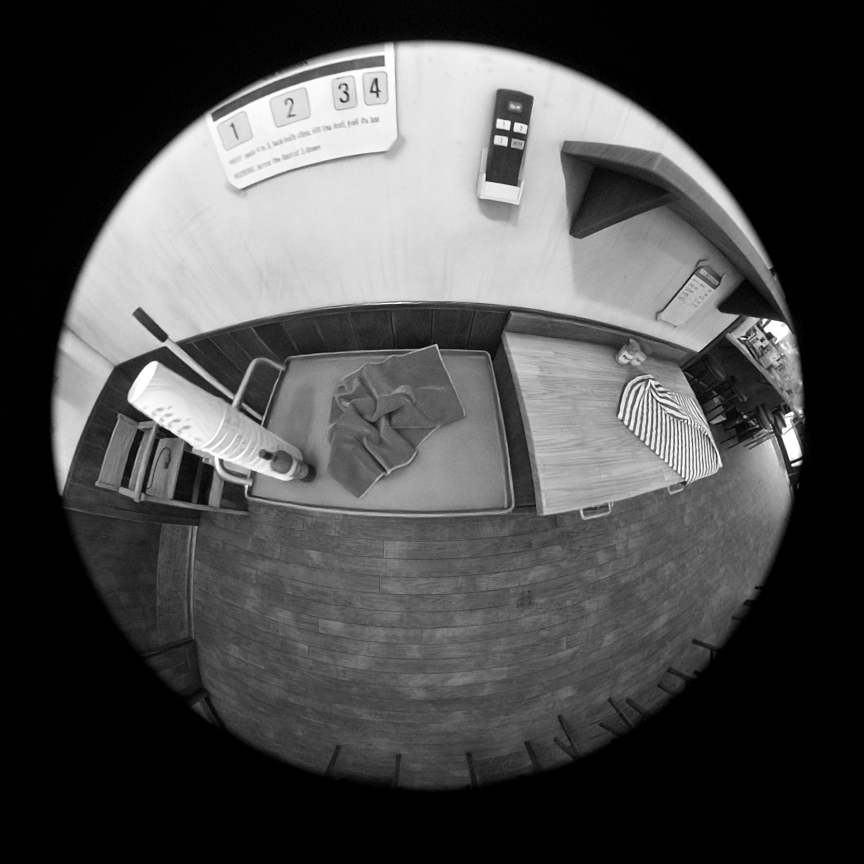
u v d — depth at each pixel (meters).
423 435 0.446
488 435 0.451
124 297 0.228
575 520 1.043
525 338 0.503
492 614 0.831
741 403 1.203
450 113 0.128
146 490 0.550
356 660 0.693
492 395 0.495
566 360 0.475
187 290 0.308
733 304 0.226
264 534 0.977
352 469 0.390
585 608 0.792
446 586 0.910
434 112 0.127
